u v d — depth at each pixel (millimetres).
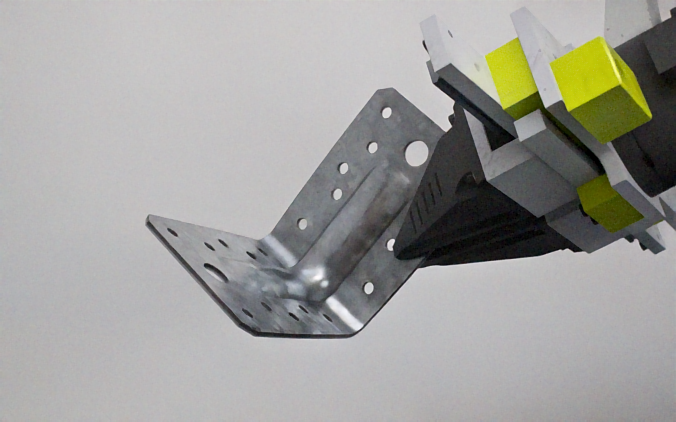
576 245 421
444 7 712
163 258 716
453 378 714
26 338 717
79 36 715
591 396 713
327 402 715
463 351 714
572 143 358
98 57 715
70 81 716
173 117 715
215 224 715
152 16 715
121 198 716
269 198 715
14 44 716
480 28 712
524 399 713
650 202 376
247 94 714
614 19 381
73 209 716
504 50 346
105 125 716
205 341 716
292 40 714
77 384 717
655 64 345
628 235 461
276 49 714
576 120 338
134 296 716
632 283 712
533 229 409
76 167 716
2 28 716
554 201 383
